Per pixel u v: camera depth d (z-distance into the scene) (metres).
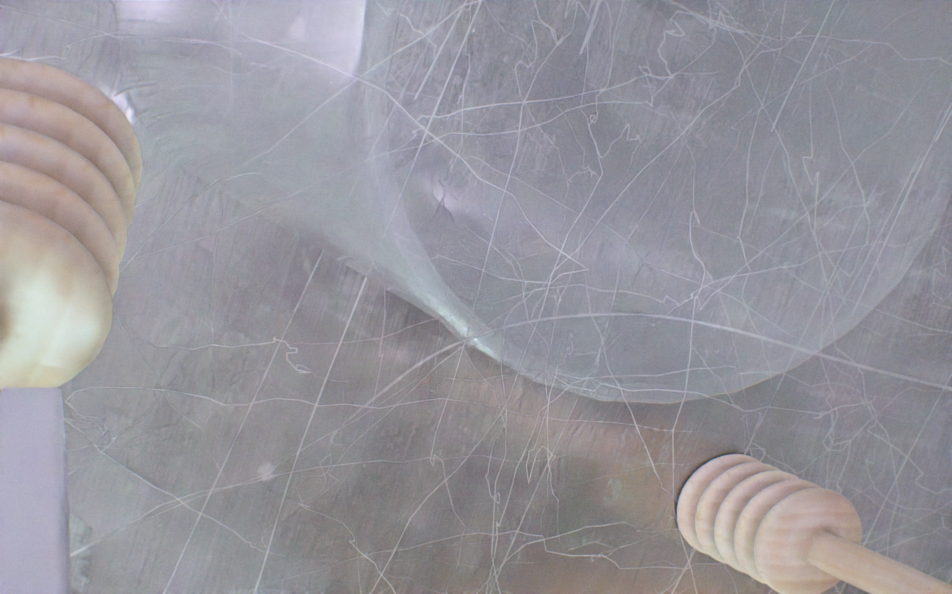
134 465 0.275
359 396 0.290
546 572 0.313
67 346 0.137
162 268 0.271
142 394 0.273
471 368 0.298
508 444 0.304
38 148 0.140
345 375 0.288
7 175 0.135
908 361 0.340
